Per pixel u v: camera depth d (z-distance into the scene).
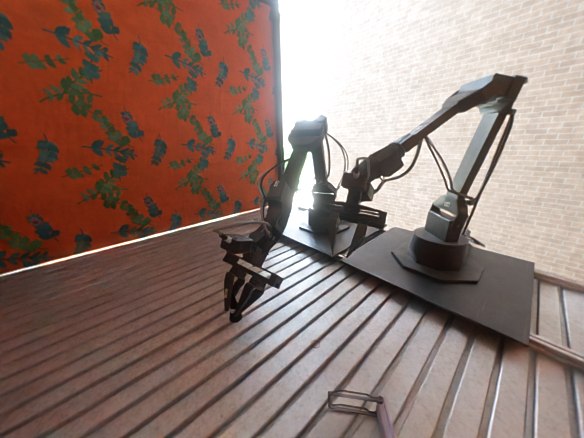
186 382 0.338
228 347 0.394
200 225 1.002
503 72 3.043
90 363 0.372
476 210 3.637
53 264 0.699
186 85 0.849
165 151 0.856
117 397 0.320
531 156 3.030
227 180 1.063
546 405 0.295
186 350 0.398
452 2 3.267
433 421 0.282
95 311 0.491
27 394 0.328
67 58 0.632
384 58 4.158
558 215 2.970
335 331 0.420
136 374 0.352
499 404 0.298
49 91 0.625
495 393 0.316
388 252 0.658
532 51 2.810
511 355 0.364
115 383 0.339
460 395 0.310
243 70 0.984
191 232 0.933
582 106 2.624
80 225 0.740
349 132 5.102
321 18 4.959
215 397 0.319
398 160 0.504
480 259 0.605
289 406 0.313
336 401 0.307
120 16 0.683
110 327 0.446
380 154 0.511
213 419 0.291
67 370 0.361
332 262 0.673
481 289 0.486
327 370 0.349
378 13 4.054
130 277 0.616
